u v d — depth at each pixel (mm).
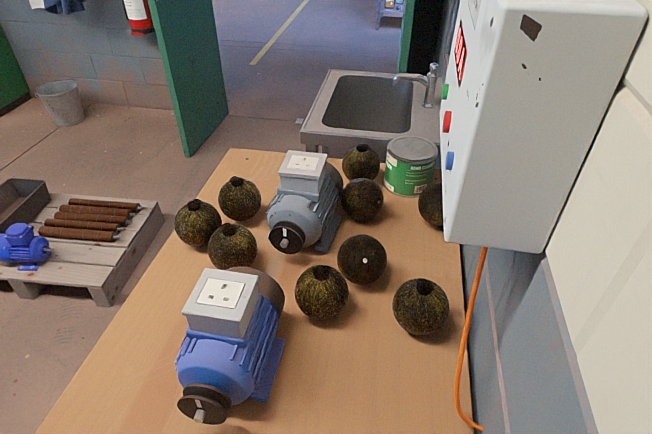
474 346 770
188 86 2720
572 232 425
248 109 3448
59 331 1838
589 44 350
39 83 3504
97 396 699
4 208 2218
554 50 358
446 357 756
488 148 423
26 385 1651
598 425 336
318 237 911
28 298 1962
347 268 830
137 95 3408
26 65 3420
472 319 812
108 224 2074
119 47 3178
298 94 3668
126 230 2117
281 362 747
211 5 2861
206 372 607
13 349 1771
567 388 396
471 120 418
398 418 673
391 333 793
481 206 466
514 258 603
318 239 924
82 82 3424
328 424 666
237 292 627
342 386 714
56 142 3042
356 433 656
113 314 1907
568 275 422
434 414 678
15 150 2958
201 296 622
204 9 2779
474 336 779
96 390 707
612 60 354
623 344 316
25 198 2303
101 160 2865
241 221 1034
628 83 358
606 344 339
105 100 3492
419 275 903
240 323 595
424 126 1450
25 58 3382
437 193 954
